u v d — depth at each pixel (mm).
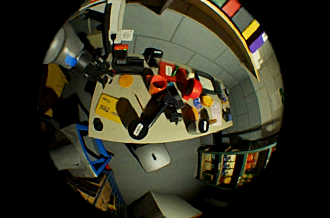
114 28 300
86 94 924
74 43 81
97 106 334
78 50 108
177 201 501
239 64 524
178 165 1012
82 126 410
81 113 806
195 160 1116
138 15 258
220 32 305
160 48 515
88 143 514
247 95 690
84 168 215
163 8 181
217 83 745
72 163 142
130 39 406
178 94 490
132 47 481
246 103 704
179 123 459
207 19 248
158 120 427
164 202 443
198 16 247
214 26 279
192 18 271
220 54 500
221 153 713
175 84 547
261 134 334
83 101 873
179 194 751
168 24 333
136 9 216
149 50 527
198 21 282
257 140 367
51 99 306
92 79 254
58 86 468
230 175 473
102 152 612
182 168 1005
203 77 692
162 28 361
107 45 406
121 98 403
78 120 749
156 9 232
